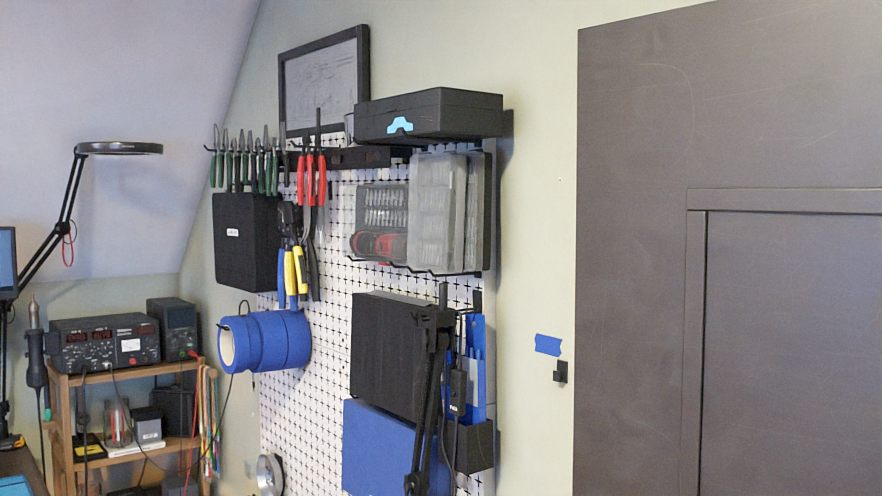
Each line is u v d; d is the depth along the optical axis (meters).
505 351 1.019
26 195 1.759
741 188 0.607
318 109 1.271
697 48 0.635
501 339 1.025
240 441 1.874
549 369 0.951
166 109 1.746
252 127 1.701
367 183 1.196
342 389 1.365
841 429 0.558
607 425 0.735
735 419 0.626
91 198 1.855
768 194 0.589
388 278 1.214
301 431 1.520
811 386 0.574
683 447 0.663
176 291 2.225
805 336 0.576
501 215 1.011
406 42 1.175
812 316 0.571
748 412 0.617
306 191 1.329
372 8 1.252
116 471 2.152
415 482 1.012
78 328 1.825
